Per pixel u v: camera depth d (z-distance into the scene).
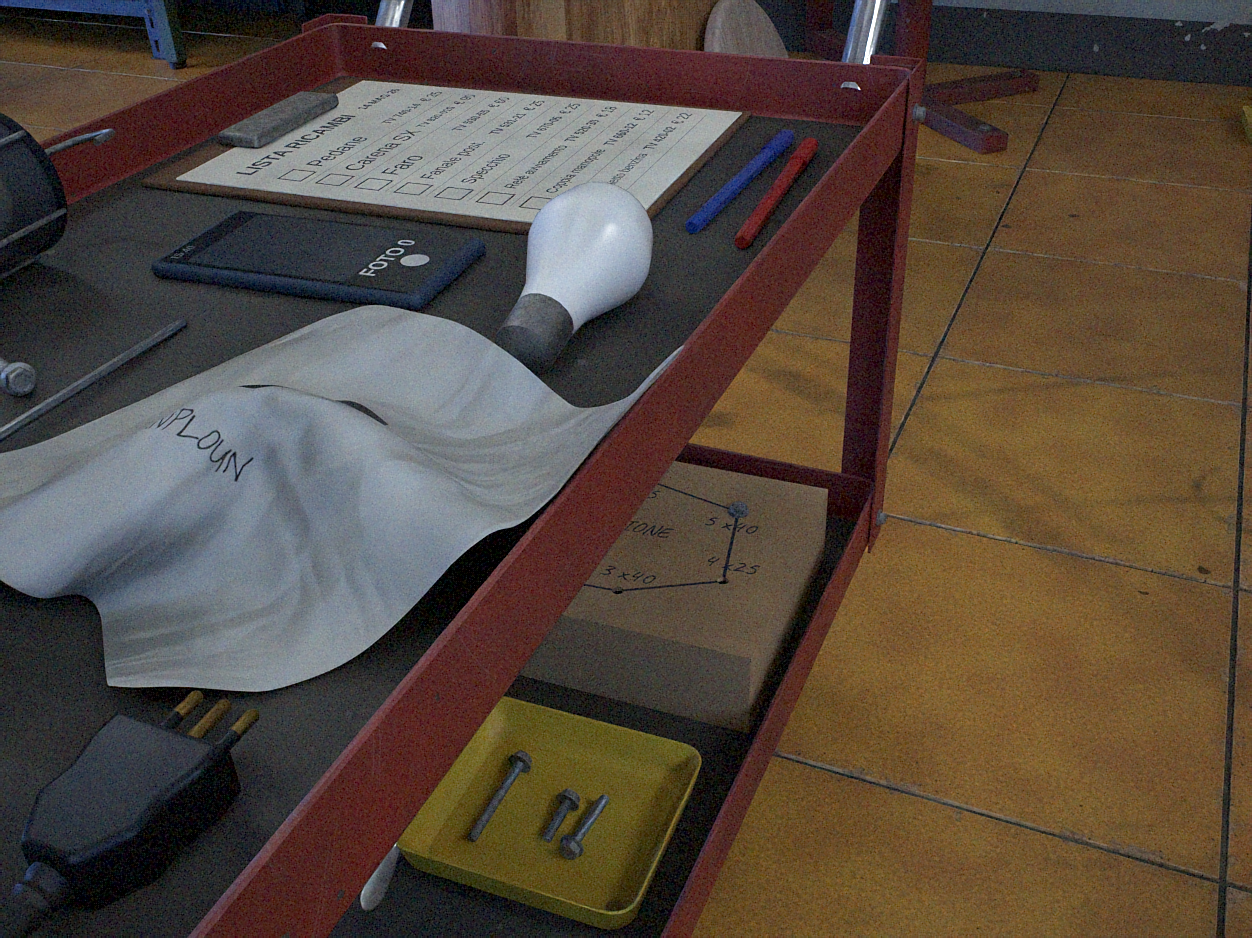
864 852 0.862
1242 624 1.046
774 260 0.528
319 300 0.571
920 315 1.549
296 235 0.615
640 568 0.775
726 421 1.352
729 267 0.586
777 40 1.844
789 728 0.963
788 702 0.739
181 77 2.589
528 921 0.631
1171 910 0.814
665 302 0.557
